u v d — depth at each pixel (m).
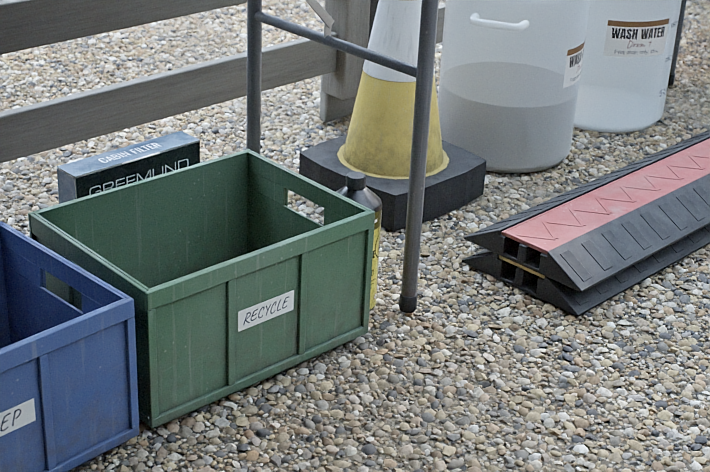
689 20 3.613
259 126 2.133
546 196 2.427
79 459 1.559
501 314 1.999
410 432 1.689
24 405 1.468
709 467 1.646
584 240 2.049
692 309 2.038
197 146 1.994
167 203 1.901
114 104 2.215
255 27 2.047
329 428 1.684
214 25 3.339
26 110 2.088
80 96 2.159
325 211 1.871
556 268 1.992
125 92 2.223
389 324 1.951
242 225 2.030
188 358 1.649
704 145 2.455
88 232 1.816
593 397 1.784
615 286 2.068
